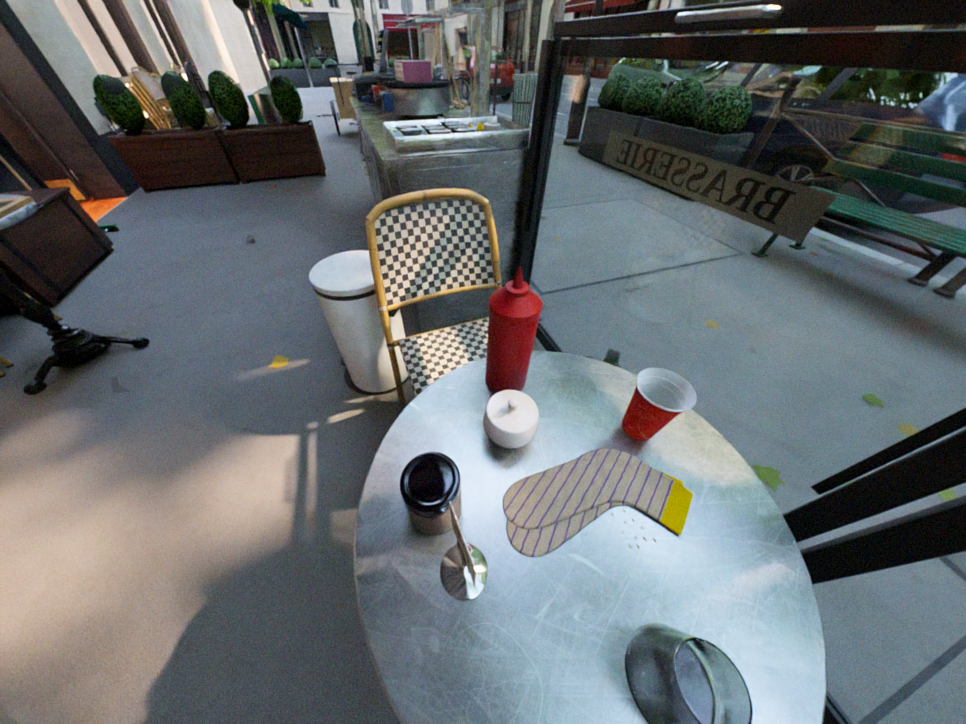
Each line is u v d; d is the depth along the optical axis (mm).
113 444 1292
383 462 472
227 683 804
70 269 2122
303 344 1737
